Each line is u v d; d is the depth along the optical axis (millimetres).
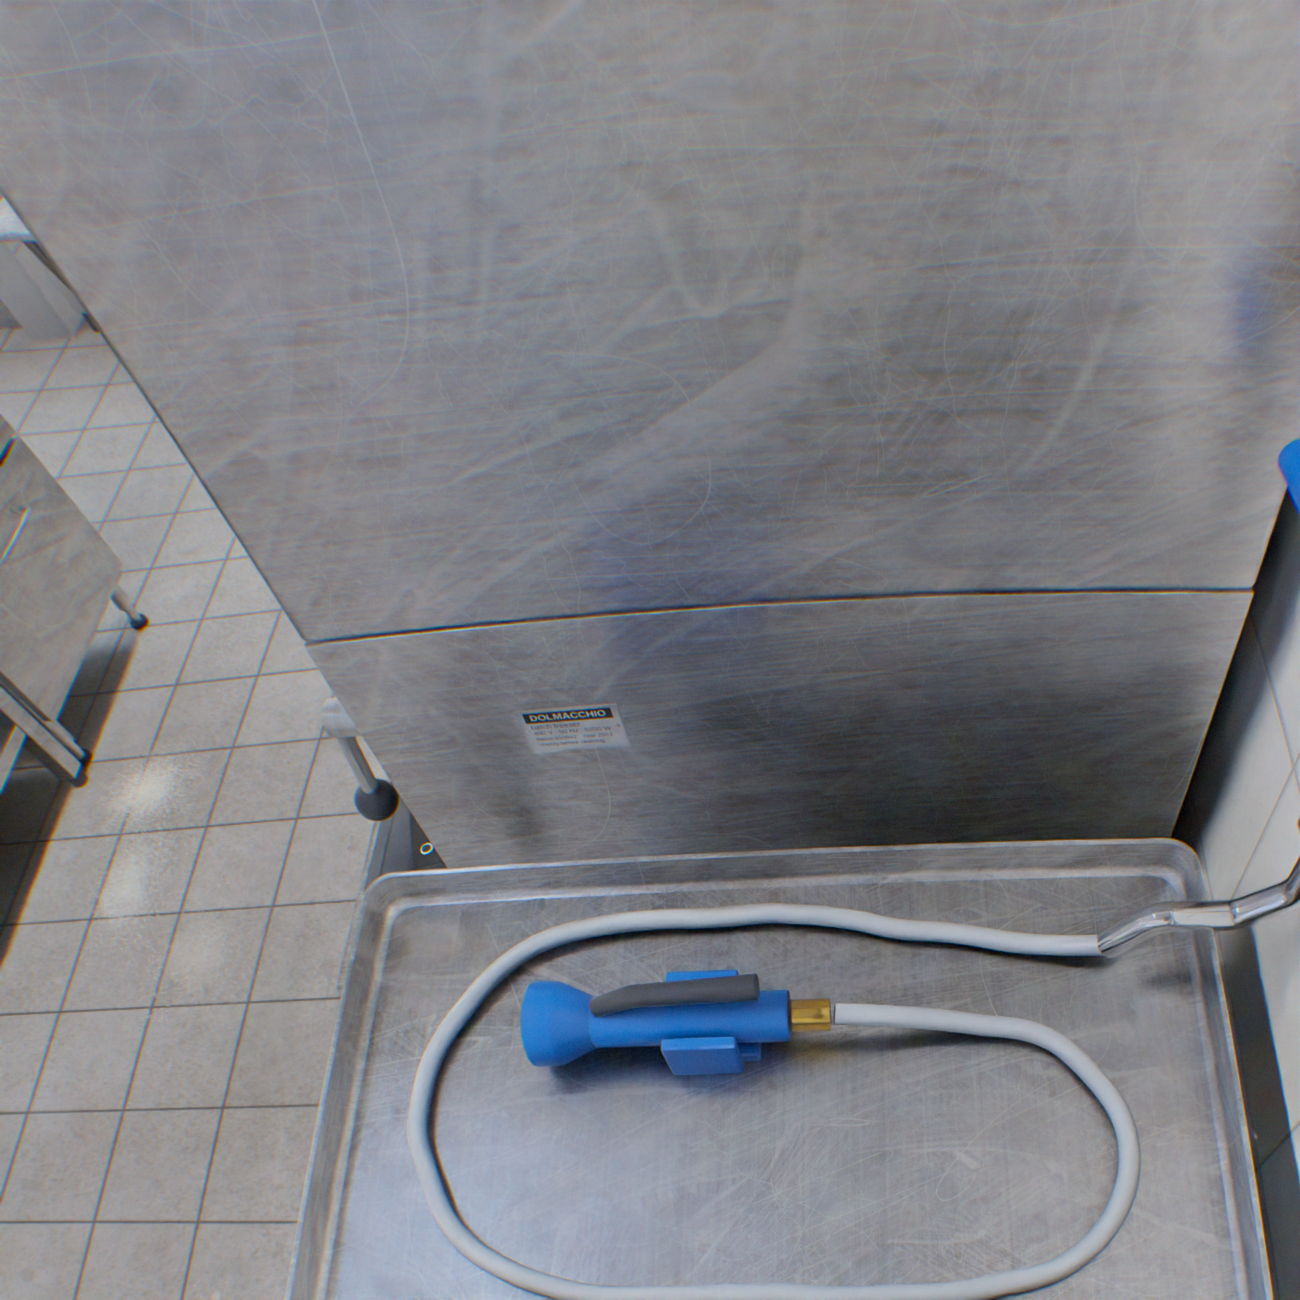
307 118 370
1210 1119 635
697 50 354
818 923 696
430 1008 695
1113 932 658
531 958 702
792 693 674
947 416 493
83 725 2108
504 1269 606
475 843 814
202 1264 1594
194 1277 1585
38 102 368
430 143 378
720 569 580
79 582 1985
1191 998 669
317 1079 1719
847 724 702
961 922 700
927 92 366
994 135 379
